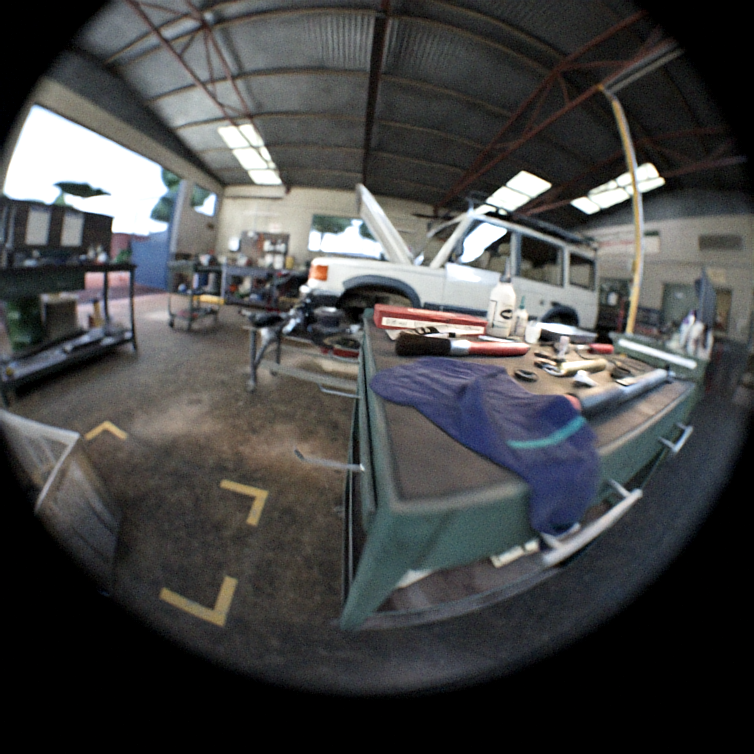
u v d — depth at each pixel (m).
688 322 0.554
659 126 0.969
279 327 1.313
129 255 1.240
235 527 0.467
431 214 6.356
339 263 2.061
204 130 3.173
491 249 3.743
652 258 2.627
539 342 0.494
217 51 1.444
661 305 2.377
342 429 1.242
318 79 2.364
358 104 2.911
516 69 1.642
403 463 0.113
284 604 0.237
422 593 0.171
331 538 0.532
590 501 0.087
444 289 2.153
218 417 1.062
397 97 2.683
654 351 0.662
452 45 1.595
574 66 1.041
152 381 1.125
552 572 0.226
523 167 3.651
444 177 4.767
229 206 5.859
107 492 0.247
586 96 1.083
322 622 0.201
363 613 0.126
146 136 2.321
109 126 1.413
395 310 0.486
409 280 2.118
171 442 0.732
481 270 2.191
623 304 3.445
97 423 0.537
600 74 1.006
